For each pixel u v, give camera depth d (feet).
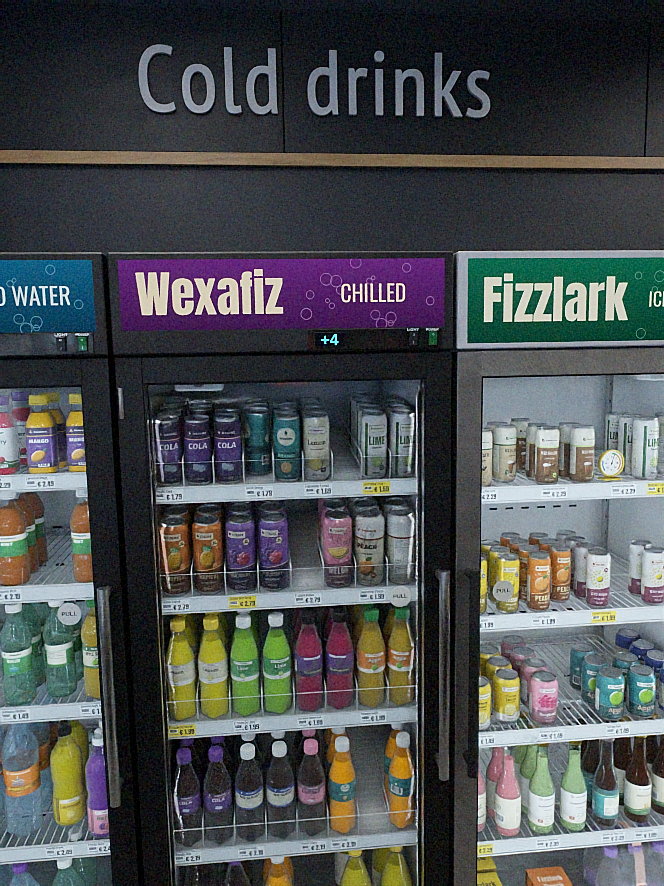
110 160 6.439
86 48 6.315
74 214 6.541
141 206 6.593
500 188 6.919
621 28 6.782
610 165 6.923
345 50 6.546
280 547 5.084
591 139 6.891
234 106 6.464
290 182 6.705
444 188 6.862
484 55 6.682
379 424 5.025
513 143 6.817
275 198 6.709
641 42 6.819
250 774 5.280
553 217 7.011
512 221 6.973
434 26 6.601
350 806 5.435
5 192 6.454
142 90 6.364
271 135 6.575
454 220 6.913
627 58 6.825
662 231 7.145
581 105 6.838
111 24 6.311
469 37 6.647
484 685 5.469
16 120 6.331
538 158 6.841
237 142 6.552
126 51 6.352
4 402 4.877
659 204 7.106
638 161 6.947
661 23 6.816
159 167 6.565
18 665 5.054
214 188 6.640
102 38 6.318
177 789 5.234
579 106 6.837
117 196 6.559
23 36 6.249
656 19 6.864
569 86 6.802
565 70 6.779
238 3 6.452
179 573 5.046
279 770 5.303
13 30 6.234
